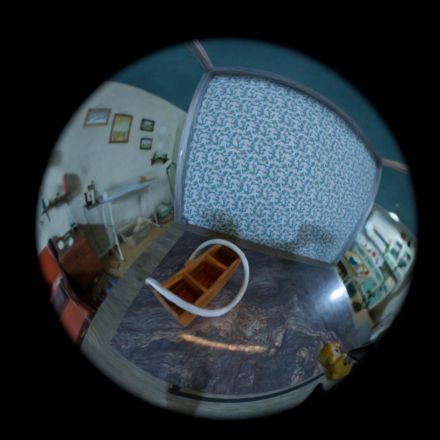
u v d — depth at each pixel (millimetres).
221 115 335
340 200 409
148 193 1704
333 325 210
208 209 604
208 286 358
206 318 264
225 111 321
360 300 887
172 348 152
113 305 167
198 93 243
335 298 348
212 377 97
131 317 174
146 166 1381
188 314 183
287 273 492
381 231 928
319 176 391
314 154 344
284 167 421
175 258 431
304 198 471
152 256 400
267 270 490
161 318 219
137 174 1265
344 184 356
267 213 555
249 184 498
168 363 104
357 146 191
